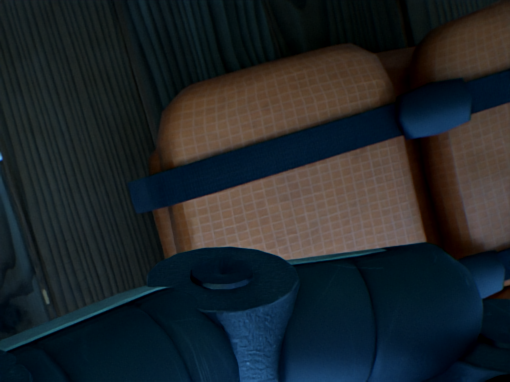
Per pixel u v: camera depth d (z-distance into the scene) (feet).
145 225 2.122
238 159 1.689
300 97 1.723
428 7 2.289
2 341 0.254
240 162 1.690
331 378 0.286
